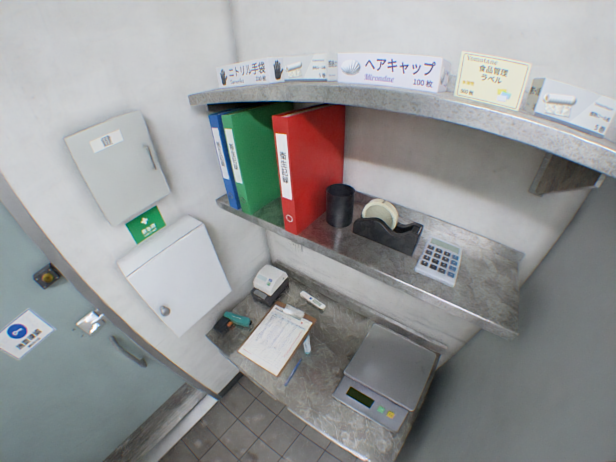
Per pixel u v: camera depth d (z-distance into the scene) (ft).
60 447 1.941
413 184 1.933
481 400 1.429
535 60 0.842
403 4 1.084
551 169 1.053
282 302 3.781
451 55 1.141
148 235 2.230
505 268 1.604
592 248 0.861
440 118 0.869
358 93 1.026
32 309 1.547
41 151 1.131
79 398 2.164
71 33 0.926
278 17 1.609
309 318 3.522
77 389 2.126
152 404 3.407
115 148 1.487
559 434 0.576
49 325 1.727
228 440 4.049
